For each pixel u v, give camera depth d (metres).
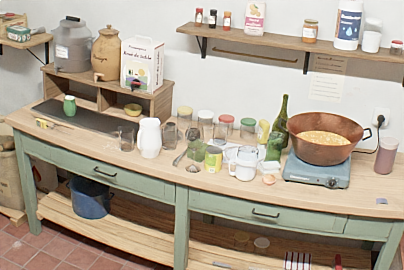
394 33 1.960
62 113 2.150
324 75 2.084
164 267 2.071
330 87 2.082
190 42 2.270
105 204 2.228
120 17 2.374
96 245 2.175
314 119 1.985
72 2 2.461
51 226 2.265
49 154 1.981
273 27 2.132
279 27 2.123
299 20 2.090
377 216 1.492
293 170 1.704
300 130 1.947
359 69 2.031
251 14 2.021
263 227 2.294
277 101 2.173
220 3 2.195
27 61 2.636
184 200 1.768
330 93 2.086
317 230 1.605
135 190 1.847
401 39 1.953
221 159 1.779
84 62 2.272
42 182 2.528
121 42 2.098
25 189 2.088
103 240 2.010
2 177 2.208
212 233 2.224
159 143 1.844
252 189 1.653
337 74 2.064
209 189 1.690
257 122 2.218
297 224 1.625
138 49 2.074
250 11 2.022
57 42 2.222
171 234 2.161
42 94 2.634
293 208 1.620
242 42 1.981
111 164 1.855
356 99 2.052
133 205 2.408
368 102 2.035
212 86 2.266
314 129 1.975
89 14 2.434
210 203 1.728
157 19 2.309
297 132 1.931
